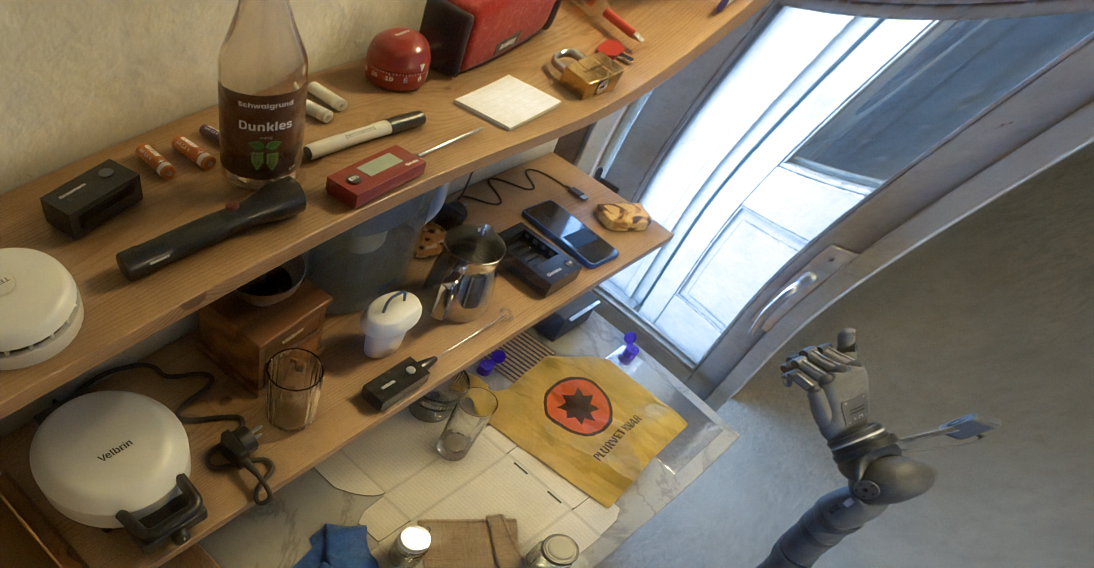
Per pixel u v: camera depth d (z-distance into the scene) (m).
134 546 0.821
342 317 0.953
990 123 0.942
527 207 1.047
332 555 1.203
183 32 0.552
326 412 0.893
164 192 0.594
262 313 0.821
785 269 1.105
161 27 0.536
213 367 0.922
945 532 2.067
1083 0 0.906
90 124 0.589
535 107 0.653
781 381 2.311
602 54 0.669
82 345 0.528
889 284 2.487
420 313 0.872
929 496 2.120
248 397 0.903
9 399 0.510
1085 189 2.569
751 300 1.189
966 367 2.319
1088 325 2.354
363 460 1.297
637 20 0.714
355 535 1.215
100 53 0.526
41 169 0.602
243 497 0.846
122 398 0.797
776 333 1.175
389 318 0.851
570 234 1.009
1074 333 2.345
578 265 0.955
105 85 0.559
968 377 2.302
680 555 2.040
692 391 1.464
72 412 0.790
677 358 1.444
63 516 0.837
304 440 0.877
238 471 0.860
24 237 0.574
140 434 0.778
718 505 2.106
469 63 0.666
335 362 0.924
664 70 0.686
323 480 1.285
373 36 0.677
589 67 0.662
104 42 0.519
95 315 0.539
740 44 1.015
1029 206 2.567
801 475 2.154
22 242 0.572
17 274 0.510
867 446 0.834
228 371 0.909
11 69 0.493
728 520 2.086
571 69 0.662
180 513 0.763
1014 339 2.353
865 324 2.418
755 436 2.212
